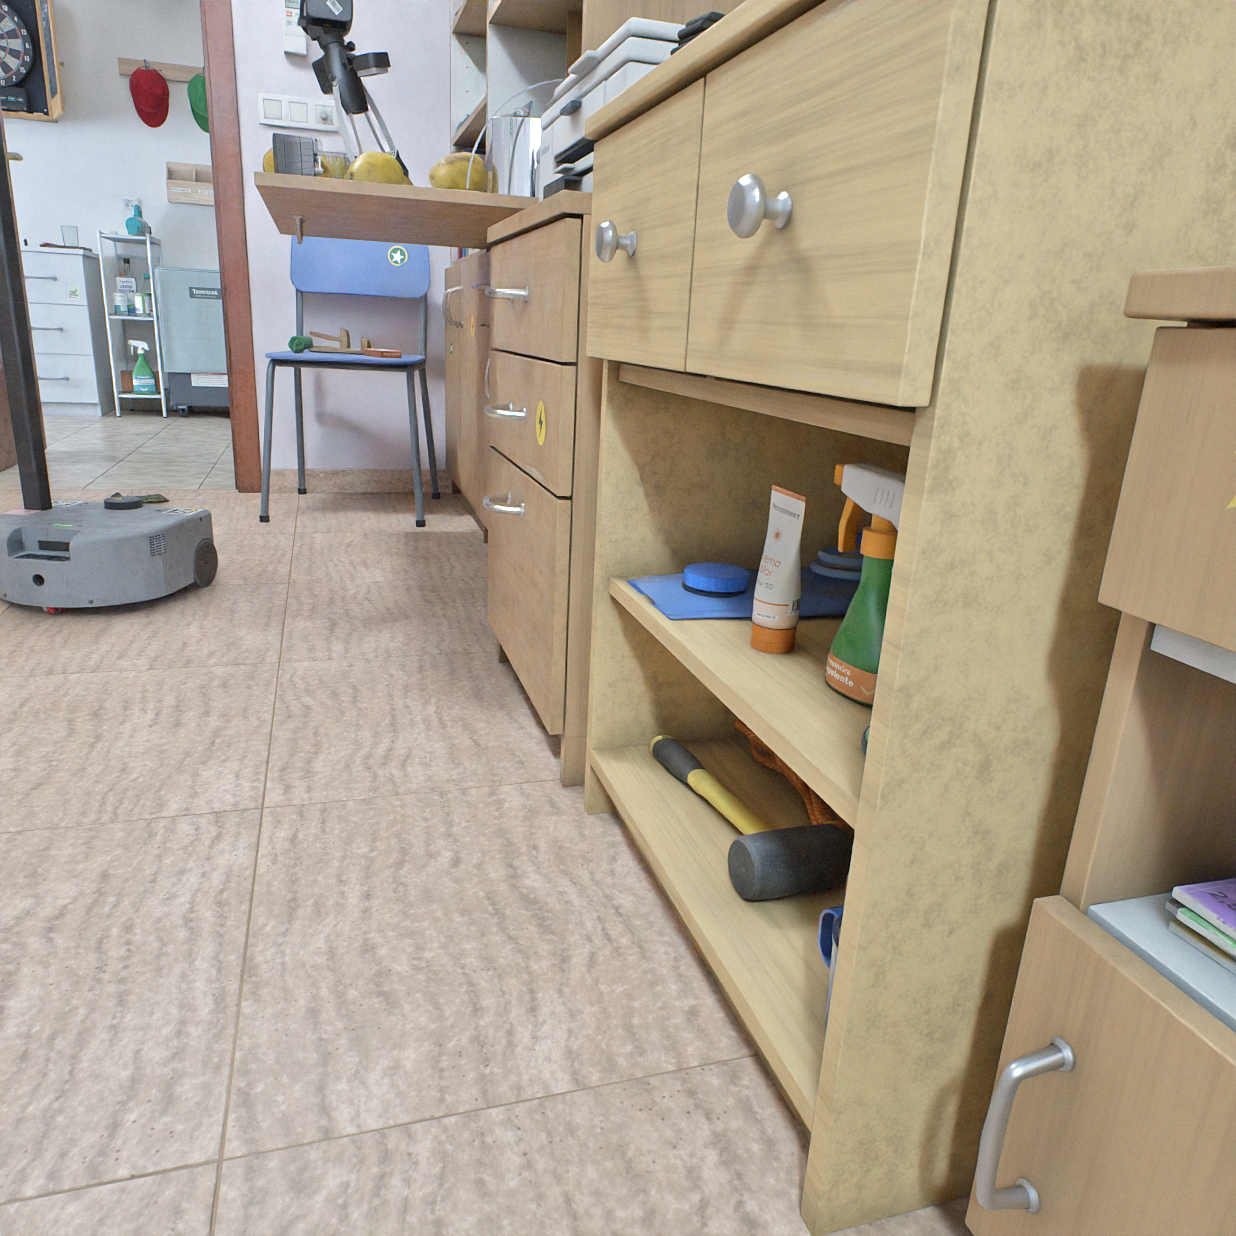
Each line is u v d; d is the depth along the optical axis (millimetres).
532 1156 656
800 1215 621
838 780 580
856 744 633
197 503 2774
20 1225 588
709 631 857
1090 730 541
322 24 1562
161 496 2776
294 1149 652
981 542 478
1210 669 415
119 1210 601
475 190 1469
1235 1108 387
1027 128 417
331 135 2746
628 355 830
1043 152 422
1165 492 407
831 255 495
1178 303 385
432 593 1988
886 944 545
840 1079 568
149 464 3406
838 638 718
